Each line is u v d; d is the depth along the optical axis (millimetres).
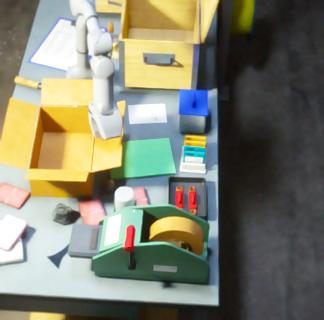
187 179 2498
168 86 2770
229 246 3300
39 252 2296
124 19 2751
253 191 3526
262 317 3055
